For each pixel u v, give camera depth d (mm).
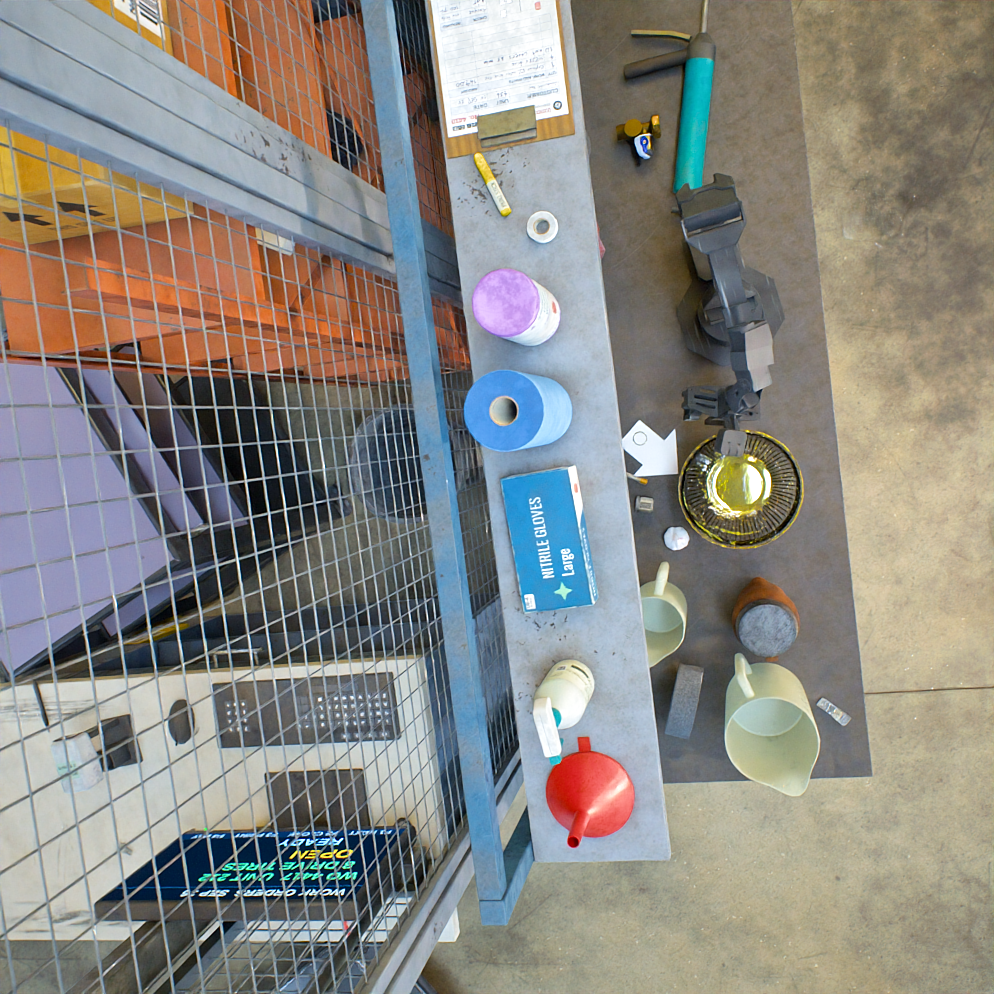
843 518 1927
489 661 2624
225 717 2125
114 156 1017
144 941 1675
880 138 2678
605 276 1992
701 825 2958
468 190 1657
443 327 2249
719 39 1903
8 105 865
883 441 2744
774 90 1888
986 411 2677
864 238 2709
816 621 1956
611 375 1629
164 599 2552
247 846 1929
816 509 1937
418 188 2475
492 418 1410
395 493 2790
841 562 1935
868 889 2861
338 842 1893
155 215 1402
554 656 1694
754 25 1886
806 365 1918
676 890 2993
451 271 2274
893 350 2717
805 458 1934
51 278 1493
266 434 2962
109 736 2201
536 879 3094
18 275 1506
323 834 1943
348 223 1643
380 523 3110
